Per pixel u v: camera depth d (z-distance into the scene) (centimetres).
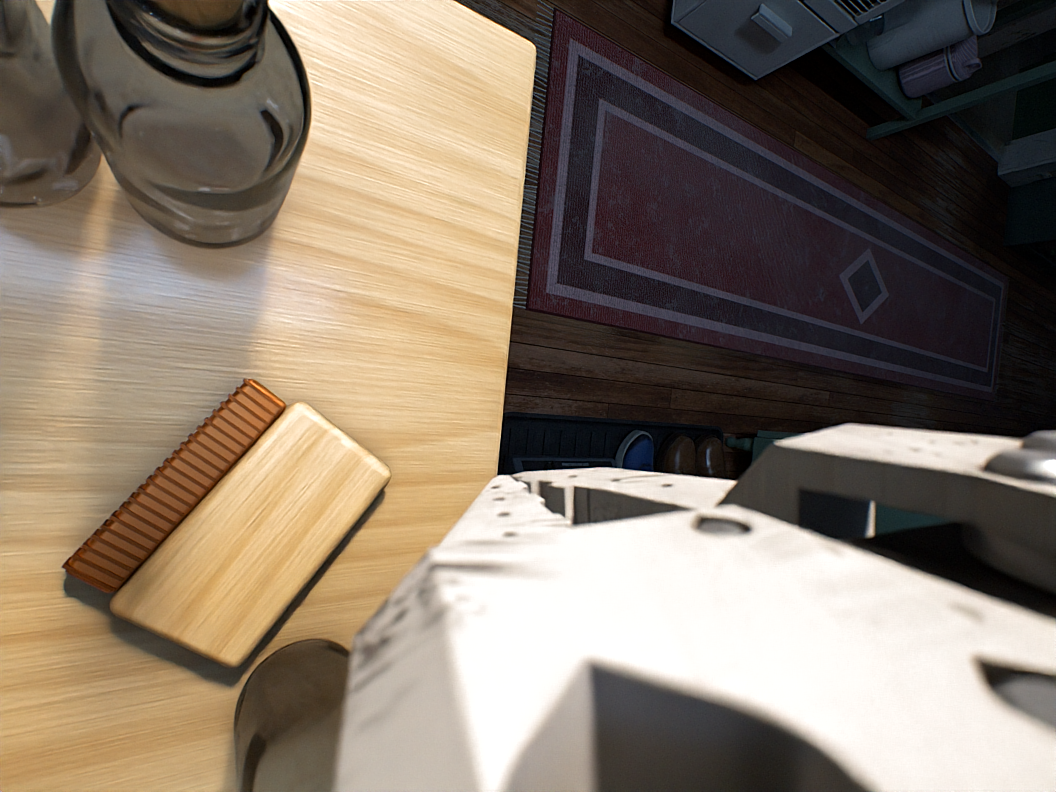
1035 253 257.4
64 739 13.6
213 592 14.5
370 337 17.2
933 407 221.4
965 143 221.5
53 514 13.2
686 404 137.6
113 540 13.4
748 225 145.7
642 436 121.9
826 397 174.8
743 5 111.5
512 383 108.3
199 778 15.4
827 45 136.3
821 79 161.2
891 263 191.9
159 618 13.8
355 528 17.4
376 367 17.4
